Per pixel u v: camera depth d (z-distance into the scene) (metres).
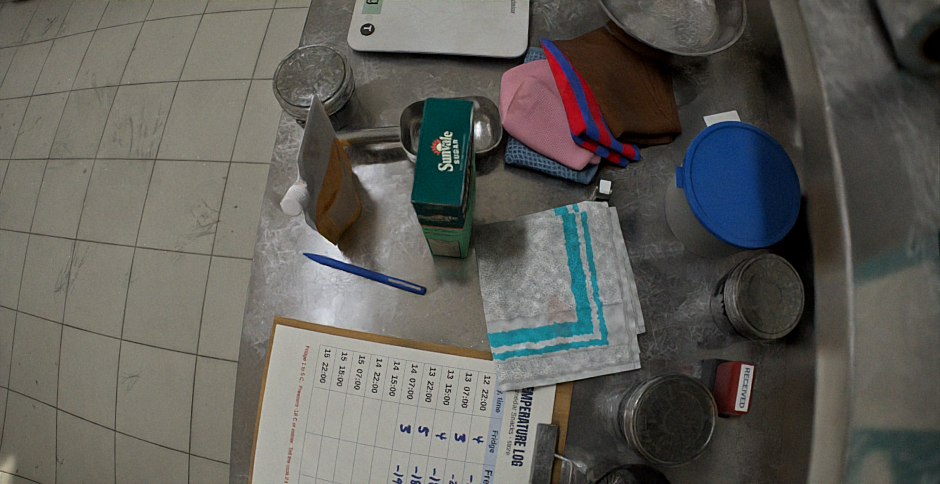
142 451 1.324
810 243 0.508
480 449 0.511
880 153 0.136
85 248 1.493
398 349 0.537
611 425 0.521
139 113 1.624
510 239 0.556
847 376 0.120
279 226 0.577
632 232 0.575
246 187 1.546
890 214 0.131
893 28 0.134
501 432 0.515
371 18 0.630
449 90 0.621
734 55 0.640
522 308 0.537
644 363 0.537
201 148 1.583
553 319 0.535
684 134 0.607
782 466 0.494
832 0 0.153
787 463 0.485
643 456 0.441
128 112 1.627
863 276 0.126
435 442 0.513
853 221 0.130
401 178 0.591
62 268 1.474
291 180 0.591
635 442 0.443
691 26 0.645
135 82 1.661
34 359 1.383
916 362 0.118
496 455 0.509
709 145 0.503
